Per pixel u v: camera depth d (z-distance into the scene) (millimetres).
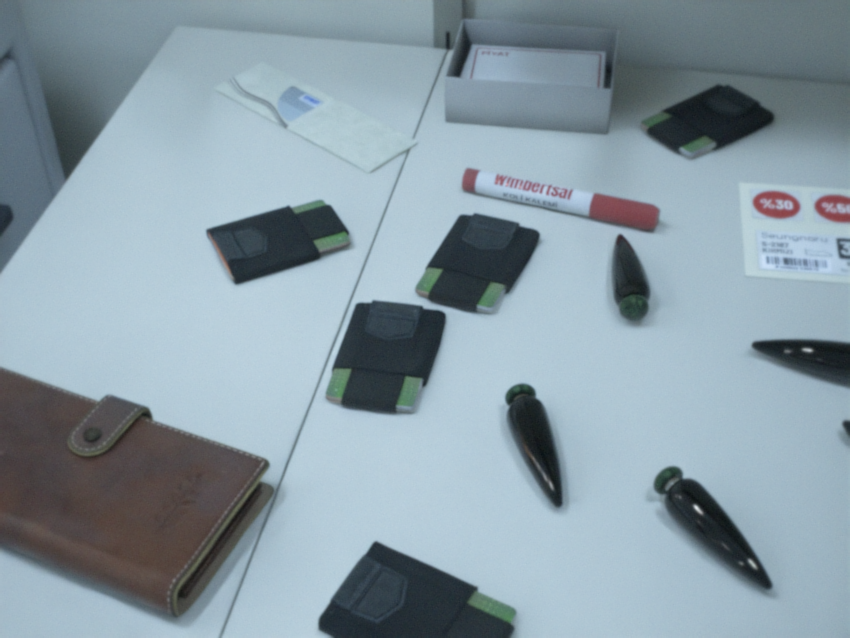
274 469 720
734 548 649
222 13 1100
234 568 669
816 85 1004
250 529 688
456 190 913
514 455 723
